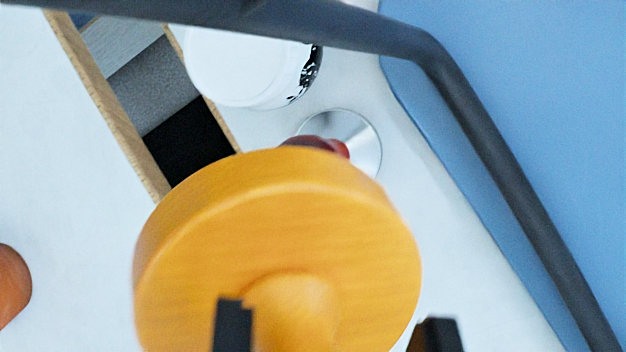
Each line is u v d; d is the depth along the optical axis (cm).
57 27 49.4
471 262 44.2
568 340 42.2
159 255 13.1
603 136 39.3
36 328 55.3
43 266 53.7
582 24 38.5
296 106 45.4
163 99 130.1
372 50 29.6
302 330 13.2
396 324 15.8
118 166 50.0
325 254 14.1
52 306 54.3
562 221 41.0
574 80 39.2
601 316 39.6
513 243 42.1
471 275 44.4
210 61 38.6
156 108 130.8
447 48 40.9
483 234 43.7
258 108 41.4
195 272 13.5
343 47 26.7
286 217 13.4
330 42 25.2
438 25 40.8
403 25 32.6
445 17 40.6
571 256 39.8
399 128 43.9
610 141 39.3
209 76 38.8
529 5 39.1
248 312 11.8
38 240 53.4
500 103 40.7
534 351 44.2
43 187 52.2
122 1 14.0
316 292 13.9
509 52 40.0
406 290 15.3
